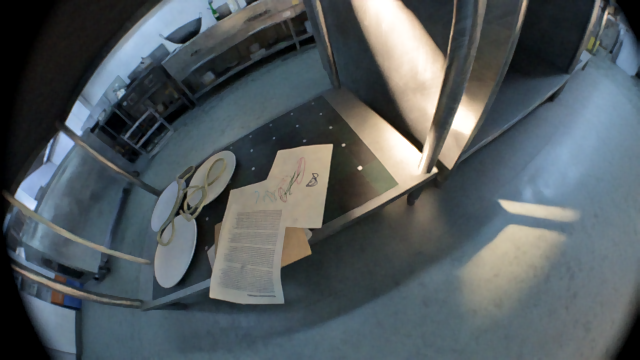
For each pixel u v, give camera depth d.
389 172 0.414
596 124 0.405
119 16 0.171
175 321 0.511
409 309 0.401
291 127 0.636
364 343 0.380
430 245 0.480
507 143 0.575
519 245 0.381
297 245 0.370
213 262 0.400
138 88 1.484
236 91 1.830
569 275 0.251
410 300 0.414
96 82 1.262
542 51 0.521
